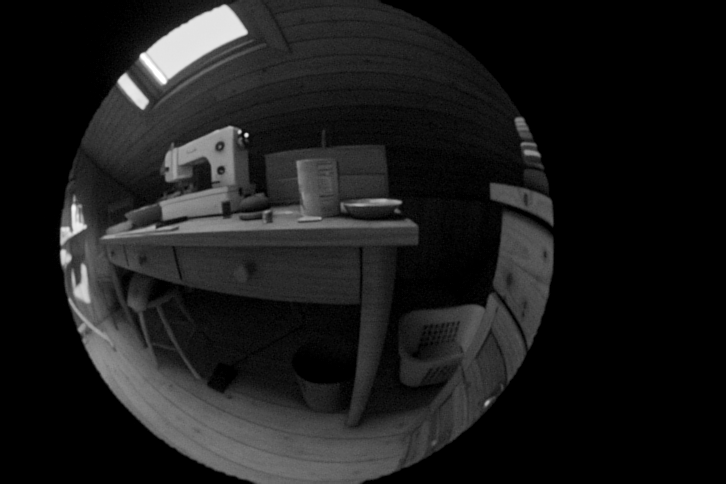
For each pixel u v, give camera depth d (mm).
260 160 1192
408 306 1286
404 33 274
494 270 700
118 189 1239
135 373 554
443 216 1396
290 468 262
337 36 389
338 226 294
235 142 562
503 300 171
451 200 1342
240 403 629
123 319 1050
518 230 129
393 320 1172
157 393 504
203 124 851
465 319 739
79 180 543
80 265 670
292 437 456
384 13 184
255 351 1004
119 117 511
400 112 722
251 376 817
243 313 1401
